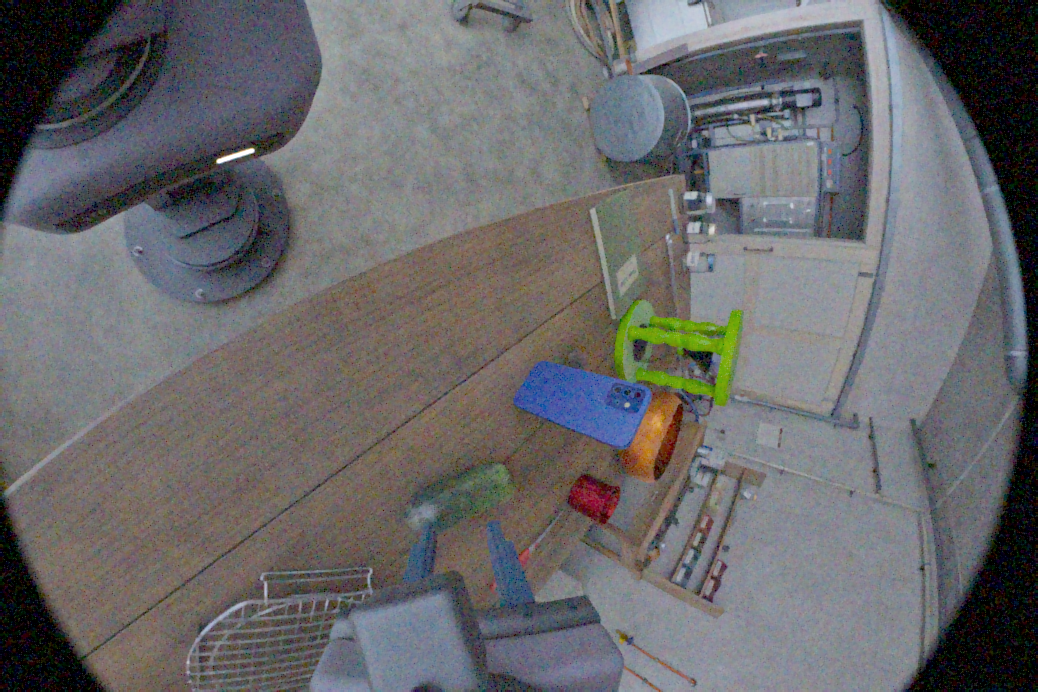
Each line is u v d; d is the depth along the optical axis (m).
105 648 0.084
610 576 1.739
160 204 0.429
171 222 0.474
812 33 0.962
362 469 0.259
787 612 1.098
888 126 0.898
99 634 0.084
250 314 0.766
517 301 0.363
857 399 1.820
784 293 1.996
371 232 0.990
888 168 1.032
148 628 0.117
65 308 0.375
